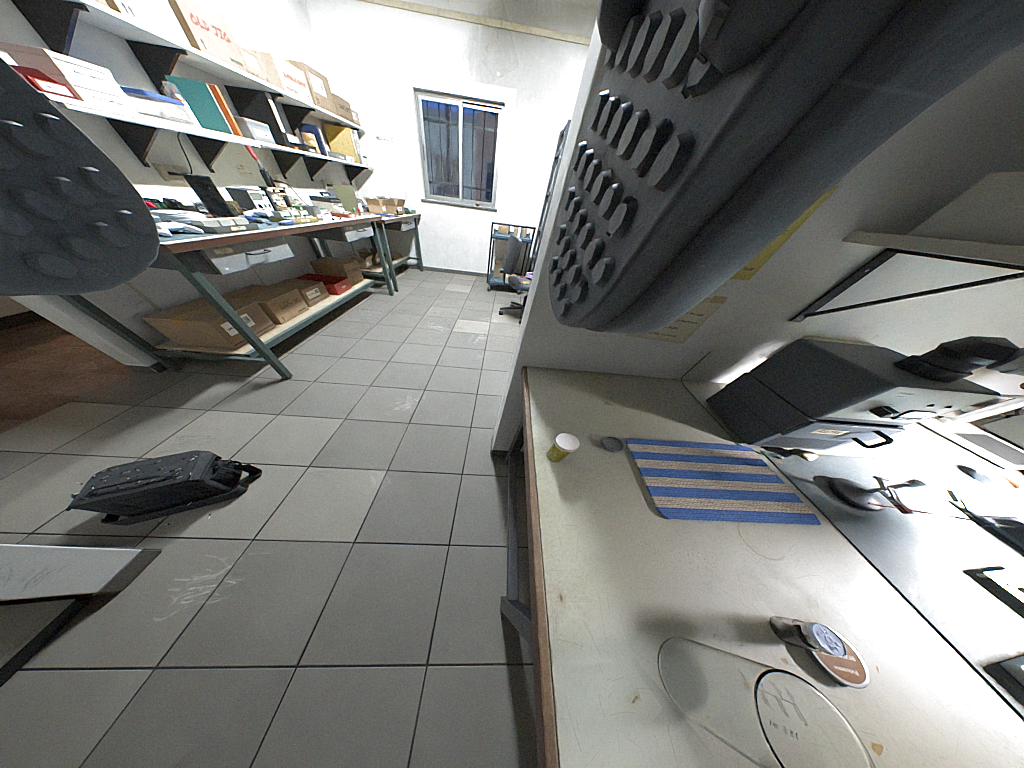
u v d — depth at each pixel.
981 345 0.329
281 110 1.927
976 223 0.304
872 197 0.360
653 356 0.640
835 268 0.445
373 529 0.915
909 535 0.396
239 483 0.944
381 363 1.748
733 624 0.283
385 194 3.038
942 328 0.550
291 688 0.616
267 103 1.582
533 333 0.584
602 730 0.215
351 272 2.378
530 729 0.607
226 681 0.613
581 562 0.315
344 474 1.071
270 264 2.015
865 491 0.428
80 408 1.184
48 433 1.067
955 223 0.318
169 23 1.102
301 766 0.537
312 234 1.805
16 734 0.529
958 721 0.243
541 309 0.528
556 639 0.257
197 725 0.561
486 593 0.805
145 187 1.273
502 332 2.369
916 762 0.220
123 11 0.978
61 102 0.867
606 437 0.488
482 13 2.025
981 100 0.284
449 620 0.745
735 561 0.337
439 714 0.610
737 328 0.561
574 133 0.331
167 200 1.247
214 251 1.004
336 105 2.147
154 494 0.792
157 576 0.750
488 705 0.629
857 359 0.397
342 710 0.599
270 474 1.035
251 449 1.114
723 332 0.571
